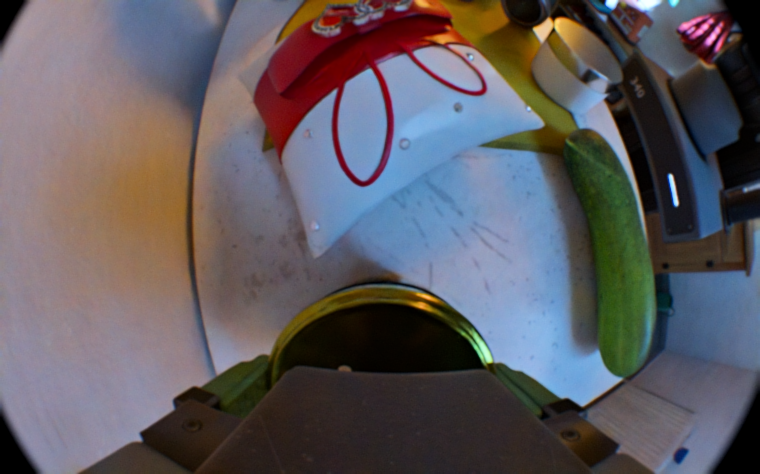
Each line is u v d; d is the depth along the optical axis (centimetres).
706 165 10.2
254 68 11.2
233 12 17.8
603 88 9.0
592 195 10.0
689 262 44.6
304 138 9.3
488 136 10.1
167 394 9.2
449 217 13.0
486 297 12.2
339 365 6.9
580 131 10.1
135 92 9.5
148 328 9.9
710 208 9.6
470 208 12.9
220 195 14.3
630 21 40.8
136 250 10.3
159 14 9.1
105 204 8.0
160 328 10.9
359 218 10.5
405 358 6.8
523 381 6.2
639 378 63.7
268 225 13.7
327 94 8.4
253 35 16.5
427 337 6.8
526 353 11.5
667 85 12.2
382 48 8.0
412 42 8.1
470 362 6.6
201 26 15.5
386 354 6.9
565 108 12.6
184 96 15.2
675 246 55.4
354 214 10.0
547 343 11.5
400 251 12.9
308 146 9.3
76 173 5.6
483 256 12.5
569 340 11.3
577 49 8.5
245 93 15.3
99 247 7.3
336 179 9.3
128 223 9.9
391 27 8.1
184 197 15.8
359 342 7.0
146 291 10.6
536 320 11.8
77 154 5.5
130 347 7.9
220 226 14.0
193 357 13.1
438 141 9.3
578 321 11.4
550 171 12.8
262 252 13.5
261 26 16.6
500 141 13.0
